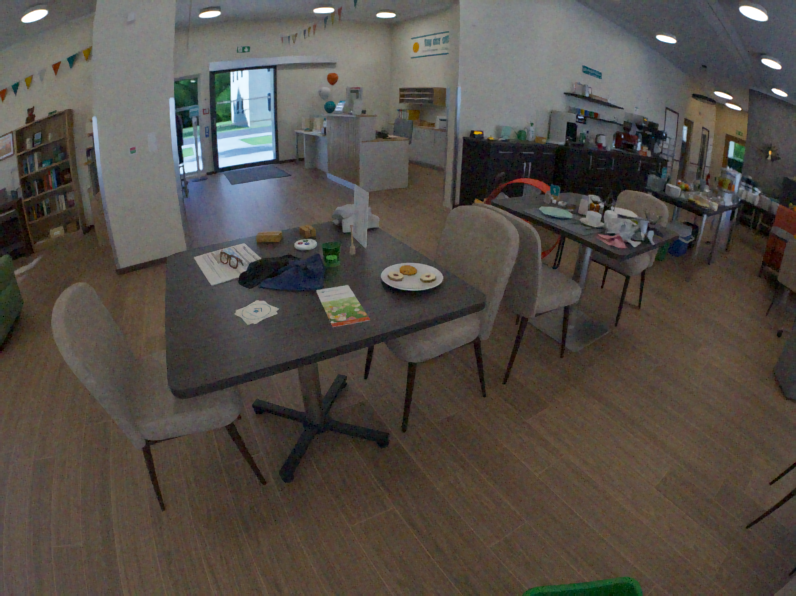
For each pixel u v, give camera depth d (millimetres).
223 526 1124
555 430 1592
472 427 1635
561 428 1600
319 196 5128
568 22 4218
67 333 763
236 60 6219
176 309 1028
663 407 1646
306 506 1254
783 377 1568
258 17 5923
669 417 1576
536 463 1434
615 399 1741
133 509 1089
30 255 3526
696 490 1147
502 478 1379
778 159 4639
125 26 2004
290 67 6975
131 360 1206
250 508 1215
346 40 7246
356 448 1524
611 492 1249
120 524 1007
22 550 663
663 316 2473
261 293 1126
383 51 7774
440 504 1283
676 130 7130
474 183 4304
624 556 973
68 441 1288
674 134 7135
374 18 6921
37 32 2382
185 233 3169
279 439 1540
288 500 1270
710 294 2823
